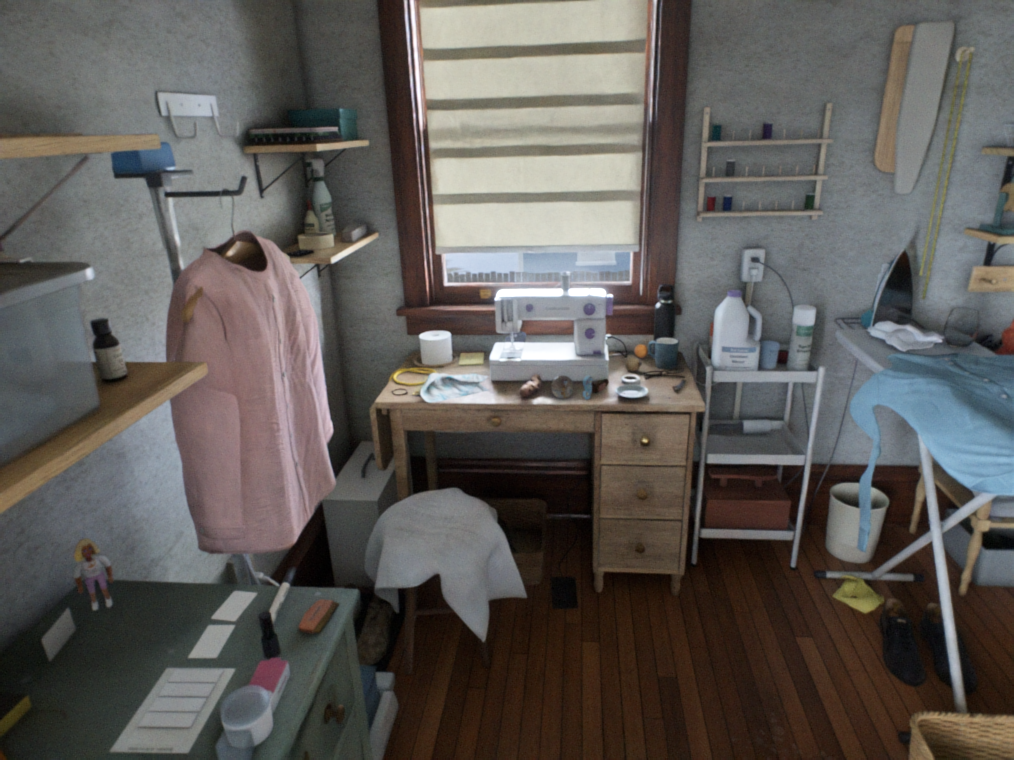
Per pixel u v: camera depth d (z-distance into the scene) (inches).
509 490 111.63
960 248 91.78
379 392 108.17
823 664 80.80
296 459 57.82
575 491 110.51
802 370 87.75
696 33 85.36
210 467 46.96
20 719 37.84
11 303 27.84
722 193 92.10
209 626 44.48
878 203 90.67
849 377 99.87
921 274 91.92
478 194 95.71
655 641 85.19
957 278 93.25
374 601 90.61
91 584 45.92
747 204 92.32
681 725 73.29
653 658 82.52
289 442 56.36
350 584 91.61
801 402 102.01
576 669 81.24
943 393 65.12
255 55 78.00
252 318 48.57
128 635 43.94
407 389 88.46
